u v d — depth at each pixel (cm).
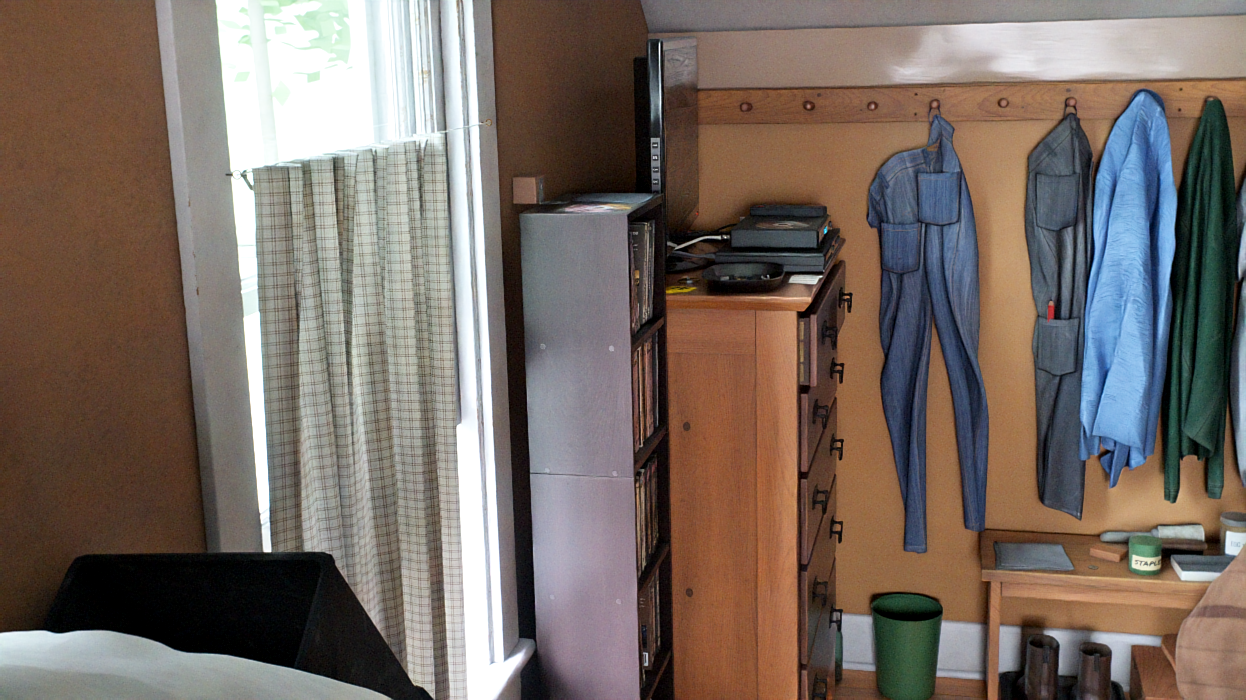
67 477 133.0
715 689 299.8
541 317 250.8
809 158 365.6
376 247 182.2
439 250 206.8
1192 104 340.3
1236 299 349.2
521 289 267.1
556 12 285.1
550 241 247.4
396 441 199.5
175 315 150.3
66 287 132.1
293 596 131.1
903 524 380.6
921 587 383.2
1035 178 344.3
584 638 262.3
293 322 162.8
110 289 138.8
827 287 309.7
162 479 148.7
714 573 294.2
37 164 127.7
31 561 128.3
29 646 73.0
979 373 358.5
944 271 354.7
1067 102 339.9
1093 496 367.4
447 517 216.1
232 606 134.5
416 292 197.8
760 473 286.4
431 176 204.5
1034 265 353.8
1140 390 336.5
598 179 321.0
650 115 283.8
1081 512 358.1
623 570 257.5
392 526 190.7
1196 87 339.3
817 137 363.9
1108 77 344.0
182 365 151.8
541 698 267.0
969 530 376.8
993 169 355.7
